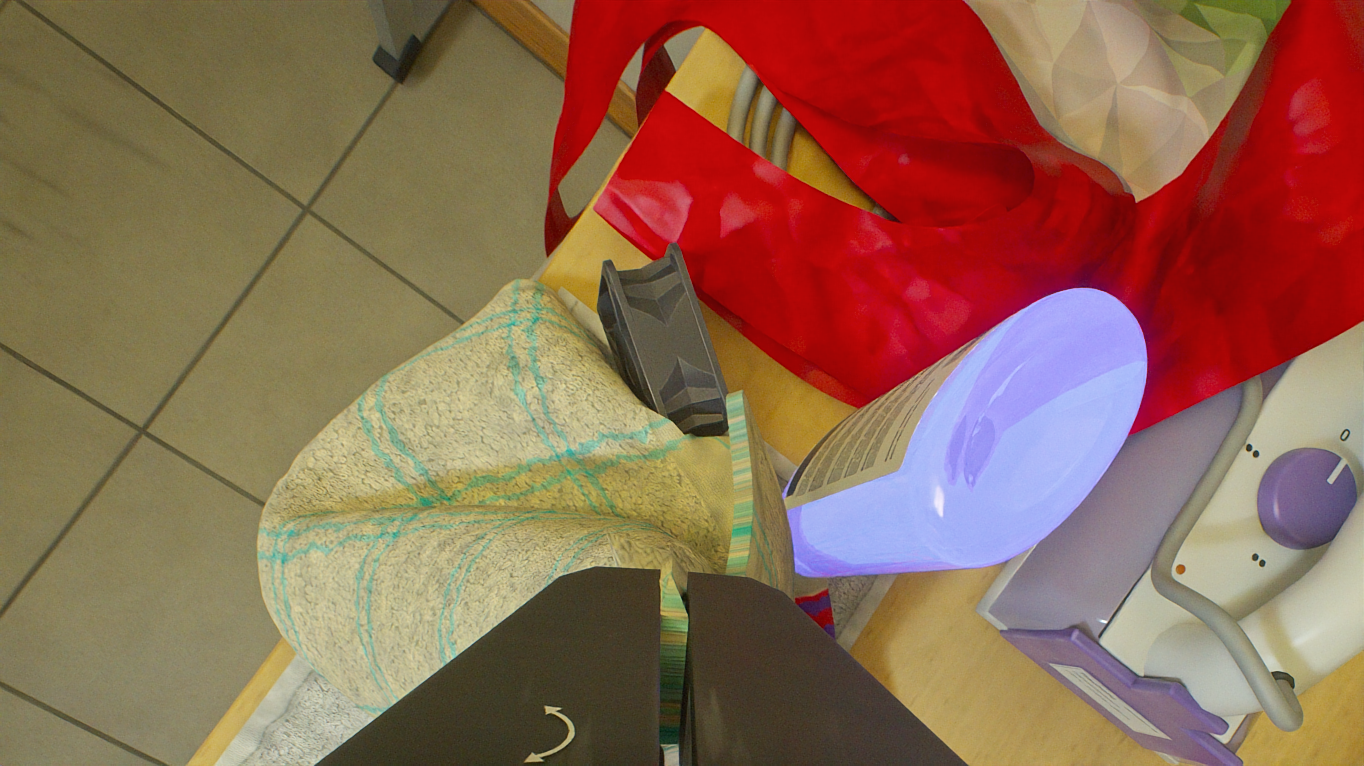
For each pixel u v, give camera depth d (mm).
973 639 436
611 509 352
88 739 1119
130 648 1123
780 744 117
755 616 148
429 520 288
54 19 1068
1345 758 492
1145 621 372
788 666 135
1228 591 380
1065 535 420
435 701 116
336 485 353
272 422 1142
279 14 1118
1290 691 320
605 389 329
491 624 221
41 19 1066
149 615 1125
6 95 1062
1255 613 336
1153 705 374
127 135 1090
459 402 344
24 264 1075
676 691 153
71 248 1084
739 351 399
